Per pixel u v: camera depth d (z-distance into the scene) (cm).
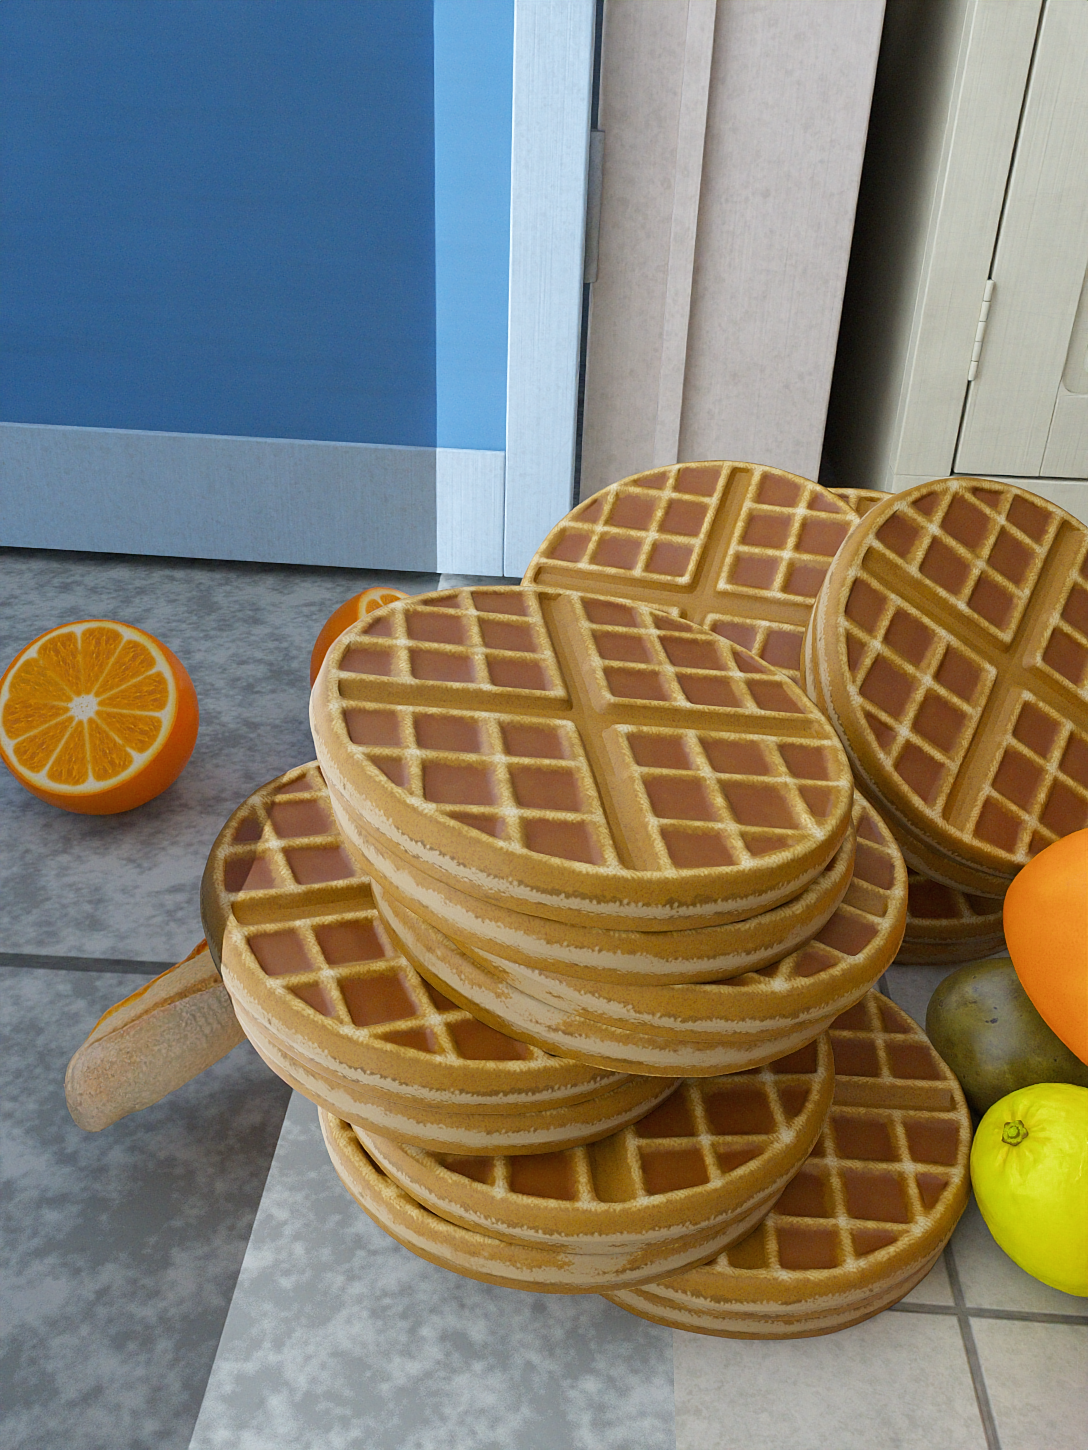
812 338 92.6
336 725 41.3
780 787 43.2
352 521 95.8
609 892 37.7
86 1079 48.5
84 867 68.6
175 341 90.9
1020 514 61.2
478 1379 45.5
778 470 67.5
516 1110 41.9
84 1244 49.6
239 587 97.2
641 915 38.2
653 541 66.4
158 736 68.9
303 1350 46.2
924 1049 54.2
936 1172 48.7
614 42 84.4
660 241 90.0
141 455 94.6
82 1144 53.5
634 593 65.5
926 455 95.6
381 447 93.1
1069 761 58.2
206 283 88.8
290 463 94.1
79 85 83.6
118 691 69.7
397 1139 42.7
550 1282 43.5
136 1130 54.2
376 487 94.5
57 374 92.6
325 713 41.9
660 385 93.3
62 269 89.1
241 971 42.7
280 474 94.5
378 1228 50.5
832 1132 50.2
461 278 87.5
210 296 89.2
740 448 96.6
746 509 66.5
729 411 95.3
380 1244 49.9
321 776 51.8
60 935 64.1
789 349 93.0
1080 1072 51.1
